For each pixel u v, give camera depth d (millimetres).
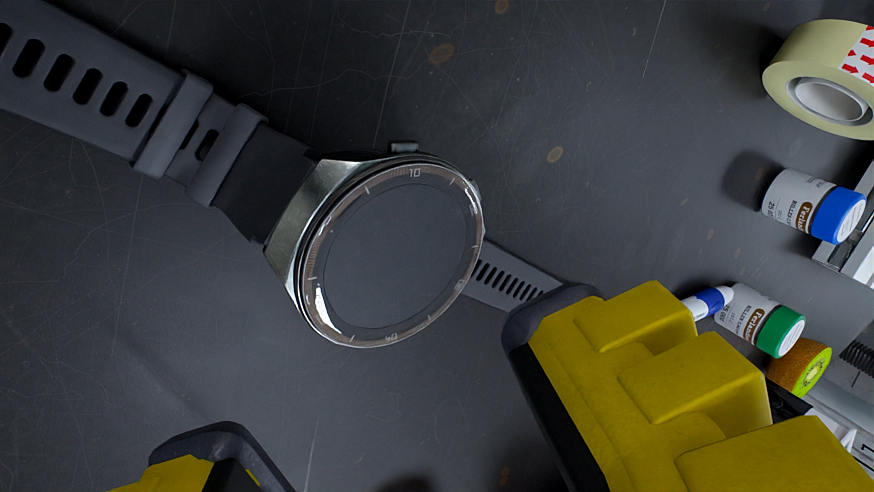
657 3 185
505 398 238
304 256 108
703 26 206
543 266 213
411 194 116
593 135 196
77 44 96
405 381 194
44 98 97
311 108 131
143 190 117
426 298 133
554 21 163
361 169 108
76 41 96
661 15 189
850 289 508
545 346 63
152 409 141
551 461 293
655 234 253
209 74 115
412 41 138
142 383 136
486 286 193
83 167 109
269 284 145
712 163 255
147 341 132
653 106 209
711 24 208
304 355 162
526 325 66
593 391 54
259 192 111
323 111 133
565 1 162
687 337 59
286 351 158
